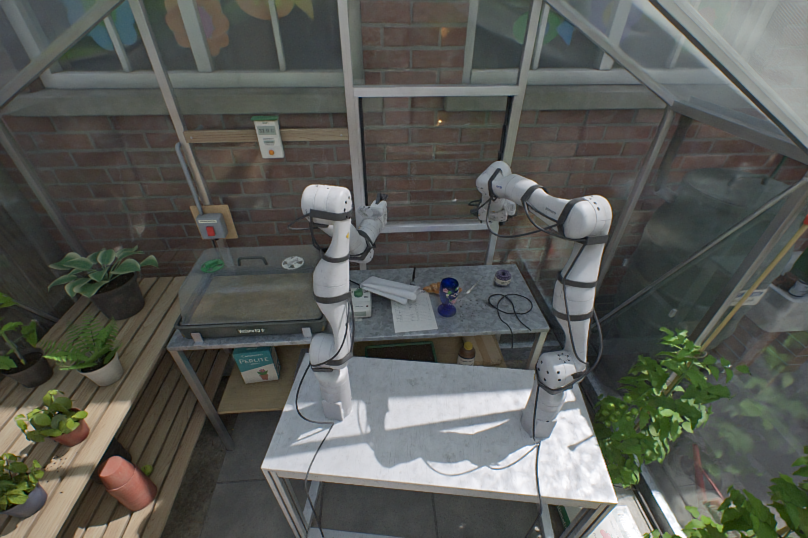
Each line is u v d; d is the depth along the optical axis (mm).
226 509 1611
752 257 1114
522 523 1576
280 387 1764
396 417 1185
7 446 1050
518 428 1158
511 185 970
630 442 1282
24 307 1326
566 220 813
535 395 1052
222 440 1759
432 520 1582
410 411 1202
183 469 1461
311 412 1197
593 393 1986
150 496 1358
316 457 1082
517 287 1626
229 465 1759
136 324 1433
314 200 832
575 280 870
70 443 1038
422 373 1322
